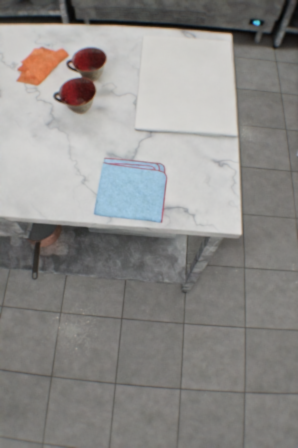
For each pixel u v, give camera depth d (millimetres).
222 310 1718
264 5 2076
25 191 958
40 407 1544
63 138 1024
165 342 1660
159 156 1000
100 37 1191
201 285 1766
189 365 1619
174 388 1580
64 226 1673
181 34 1198
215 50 1147
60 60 1133
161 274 1584
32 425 1512
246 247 1843
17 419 1521
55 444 1482
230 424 1516
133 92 1091
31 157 1000
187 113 1041
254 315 1707
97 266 1598
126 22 2515
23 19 2545
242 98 2230
